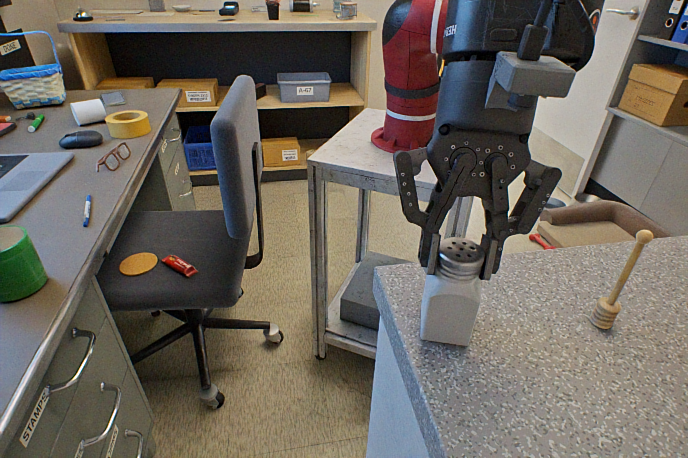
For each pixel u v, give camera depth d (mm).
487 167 326
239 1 2361
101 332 852
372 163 1017
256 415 1285
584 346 386
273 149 2428
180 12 2236
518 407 332
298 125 2800
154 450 1168
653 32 1808
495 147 323
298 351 1493
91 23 1875
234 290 1104
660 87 1738
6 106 1432
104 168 1050
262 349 1497
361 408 1312
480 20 281
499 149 322
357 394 1353
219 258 1200
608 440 311
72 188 960
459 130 318
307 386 1374
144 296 1072
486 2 277
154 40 2366
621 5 2020
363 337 1363
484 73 288
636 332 402
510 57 242
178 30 1951
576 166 2406
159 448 1194
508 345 385
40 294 667
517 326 405
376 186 1000
